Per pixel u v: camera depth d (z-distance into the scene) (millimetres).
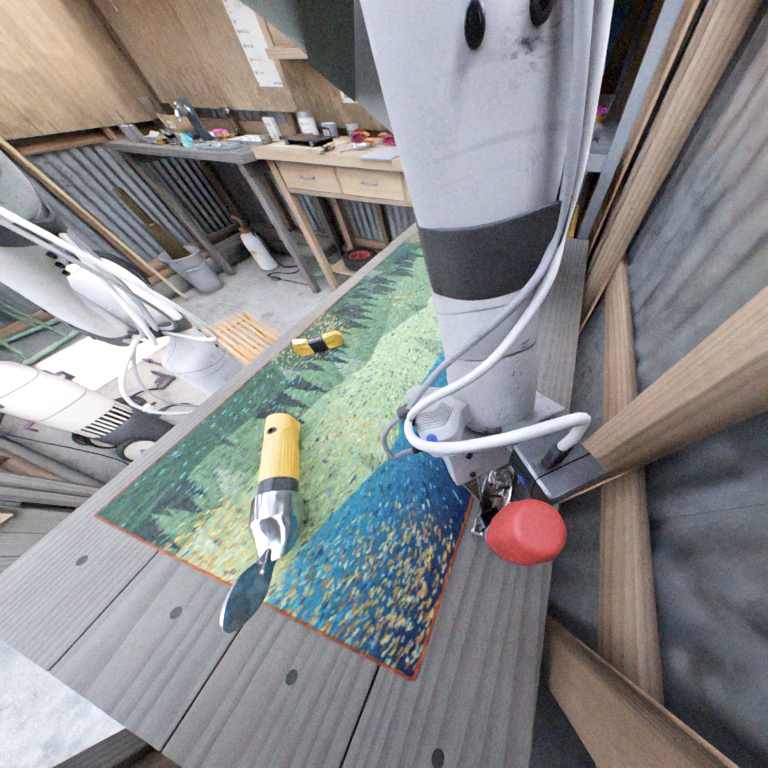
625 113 507
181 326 345
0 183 161
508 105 63
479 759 177
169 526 265
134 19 1346
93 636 215
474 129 66
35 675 768
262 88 1418
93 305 277
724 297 221
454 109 63
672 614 189
